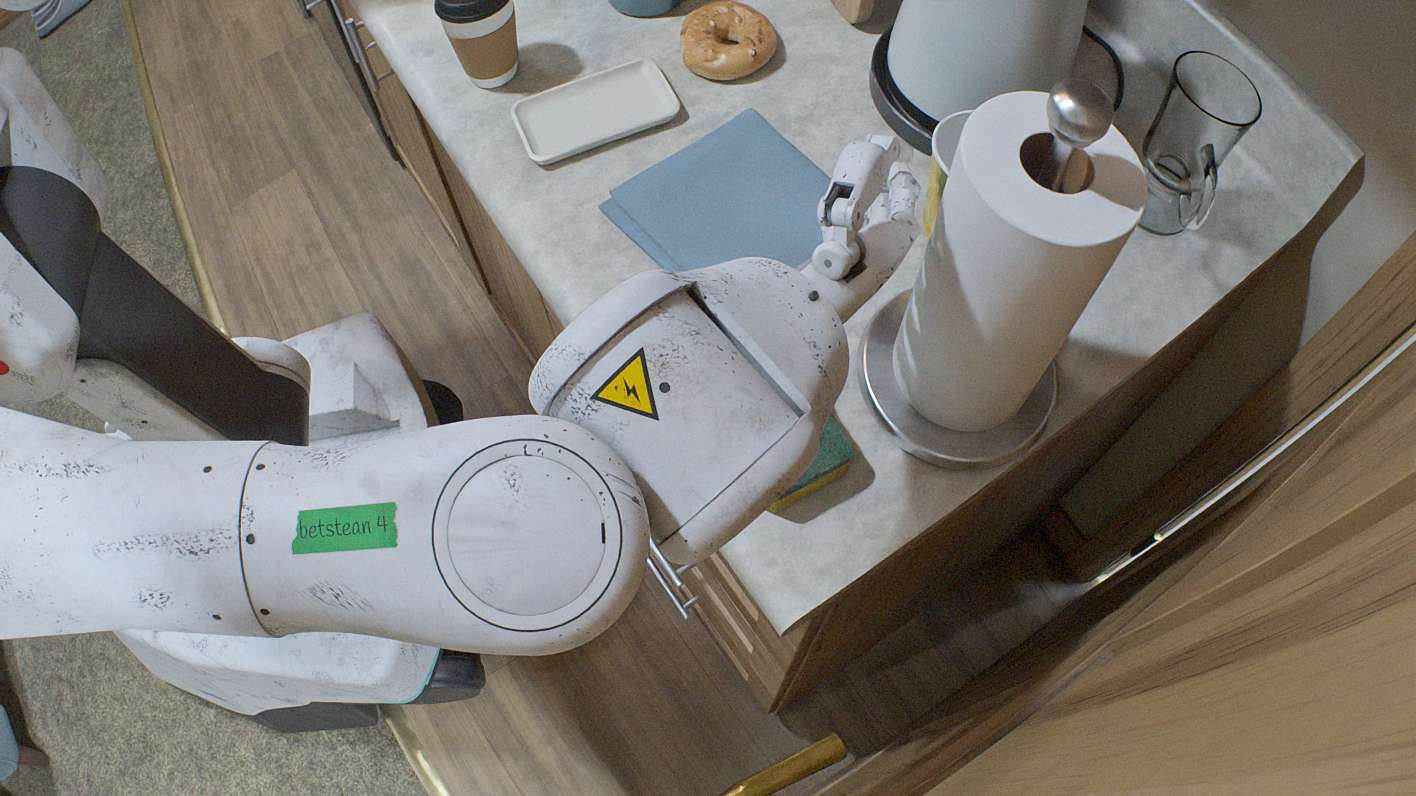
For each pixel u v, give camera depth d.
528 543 0.304
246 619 0.312
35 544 0.284
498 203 0.703
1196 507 1.173
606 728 1.410
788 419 0.346
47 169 0.596
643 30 0.778
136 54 2.079
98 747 1.358
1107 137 0.430
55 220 0.597
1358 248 0.676
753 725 1.412
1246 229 0.697
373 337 1.259
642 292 0.333
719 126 0.730
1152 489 1.168
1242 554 0.431
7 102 0.515
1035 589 1.493
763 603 0.587
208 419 0.835
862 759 1.252
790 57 0.763
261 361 0.976
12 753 1.173
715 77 0.741
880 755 1.117
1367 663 0.149
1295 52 0.625
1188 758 0.192
